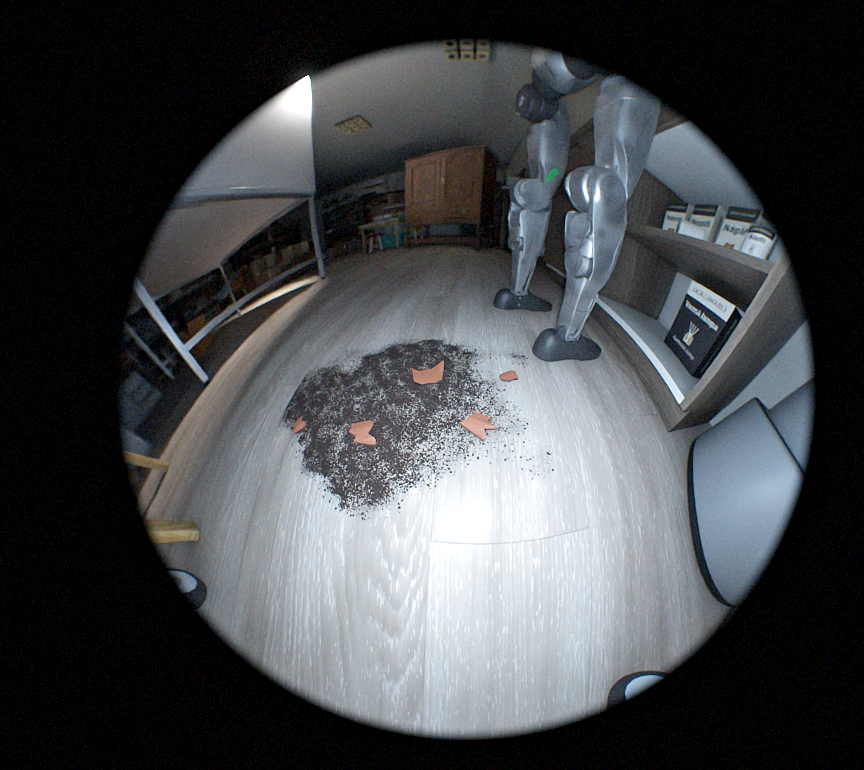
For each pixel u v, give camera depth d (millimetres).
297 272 1976
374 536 151
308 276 1473
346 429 243
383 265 1059
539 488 201
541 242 367
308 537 126
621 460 216
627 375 357
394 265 1015
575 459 225
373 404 277
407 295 585
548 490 199
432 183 1112
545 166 191
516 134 1057
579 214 169
